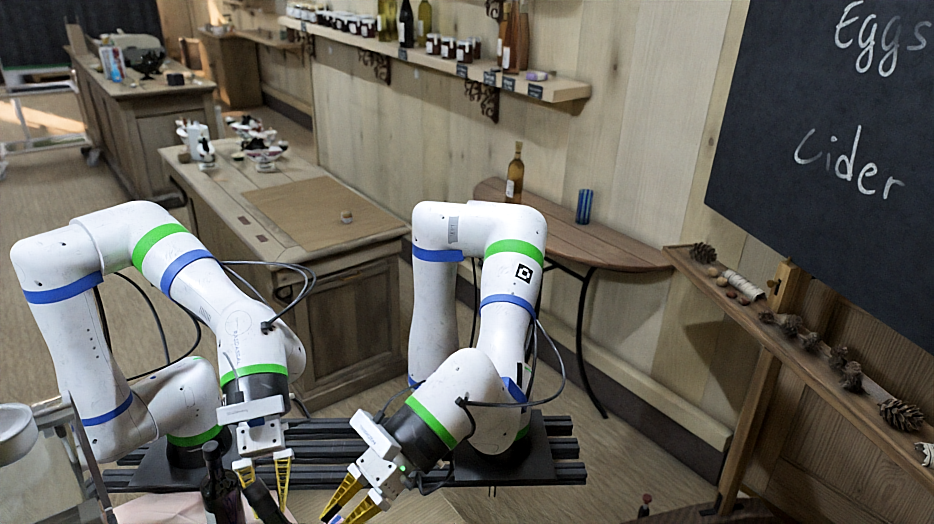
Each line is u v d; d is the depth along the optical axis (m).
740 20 1.905
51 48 5.901
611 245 2.405
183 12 9.514
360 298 2.704
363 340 2.812
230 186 3.039
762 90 1.756
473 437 0.992
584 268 2.759
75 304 1.142
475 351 0.936
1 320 3.323
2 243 4.140
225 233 2.781
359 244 2.521
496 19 2.753
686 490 2.418
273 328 0.989
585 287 2.658
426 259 1.314
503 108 2.920
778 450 2.282
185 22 9.585
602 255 2.323
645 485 2.434
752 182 1.828
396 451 0.836
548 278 2.980
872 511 2.059
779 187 1.720
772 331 1.671
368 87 3.933
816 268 1.611
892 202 1.379
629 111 2.334
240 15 7.763
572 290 2.862
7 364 2.988
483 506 2.318
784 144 1.689
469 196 3.339
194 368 1.410
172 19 9.460
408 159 3.763
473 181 3.272
